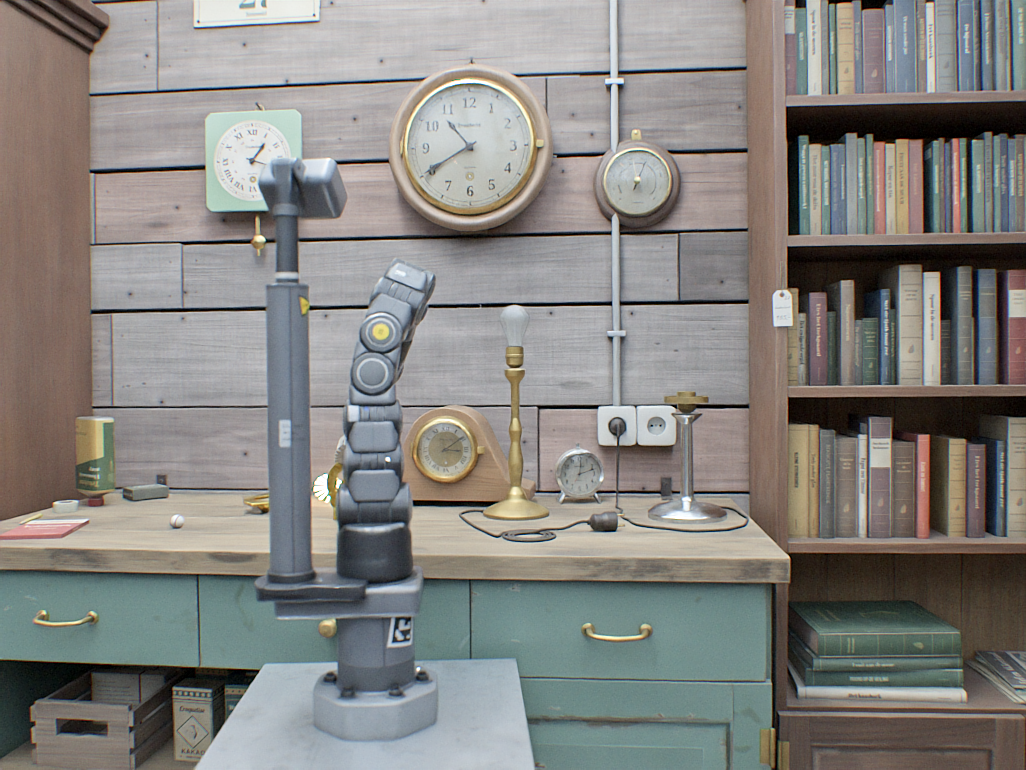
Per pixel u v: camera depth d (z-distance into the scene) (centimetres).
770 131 166.4
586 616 138.7
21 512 179.9
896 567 189.2
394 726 107.6
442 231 198.5
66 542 148.6
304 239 203.1
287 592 106.0
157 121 204.3
